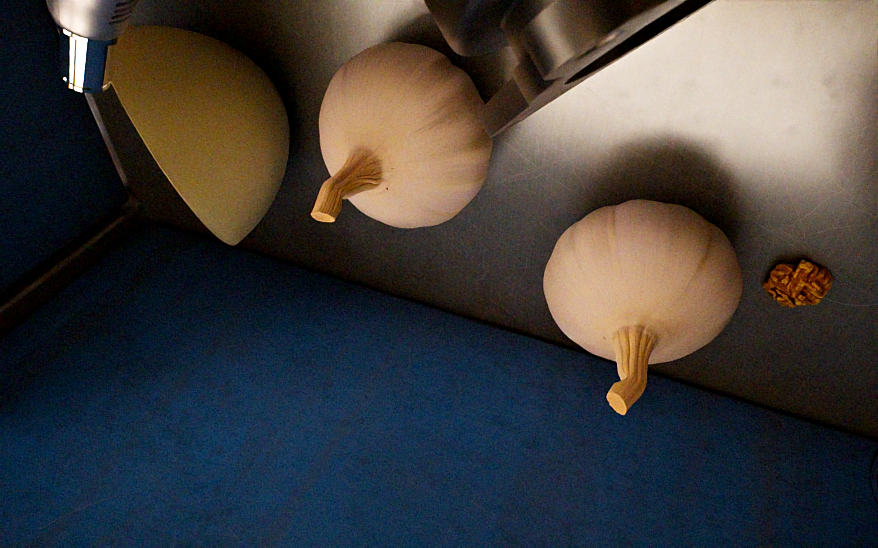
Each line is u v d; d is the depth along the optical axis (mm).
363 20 337
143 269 500
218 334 444
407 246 439
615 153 326
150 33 327
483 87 333
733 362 383
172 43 325
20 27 412
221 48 343
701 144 303
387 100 288
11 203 440
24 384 413
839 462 358
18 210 446
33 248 465
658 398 395
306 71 376
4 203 435
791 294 323
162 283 486
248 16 368
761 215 314
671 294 285
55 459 369
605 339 307
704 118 295
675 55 282
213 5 373
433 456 366
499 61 320
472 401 396
